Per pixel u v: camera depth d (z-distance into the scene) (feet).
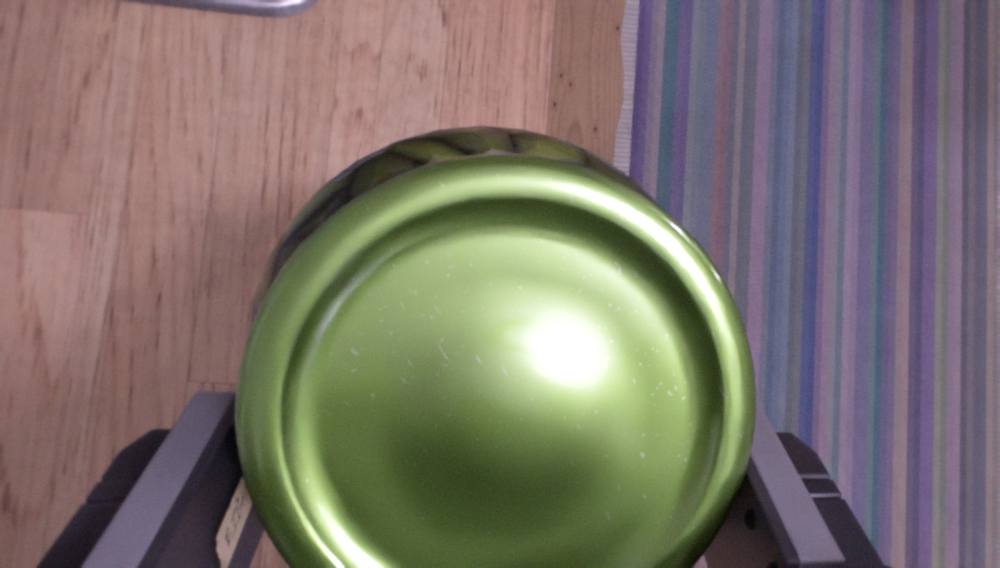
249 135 1.033
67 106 1.010
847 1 4.433
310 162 1.038
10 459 0.958
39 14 1.018
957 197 4.380
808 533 0.296
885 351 4.234
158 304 0.997
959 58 4.474
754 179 4.256
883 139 4.368
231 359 1.000
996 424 4.264
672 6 4.309
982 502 4.206
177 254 1.006
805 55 4.369
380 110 1.056
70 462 0.965
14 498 0.954
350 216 0.276
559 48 4.230
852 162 4.331
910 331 4.264
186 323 0.998
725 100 4.286
